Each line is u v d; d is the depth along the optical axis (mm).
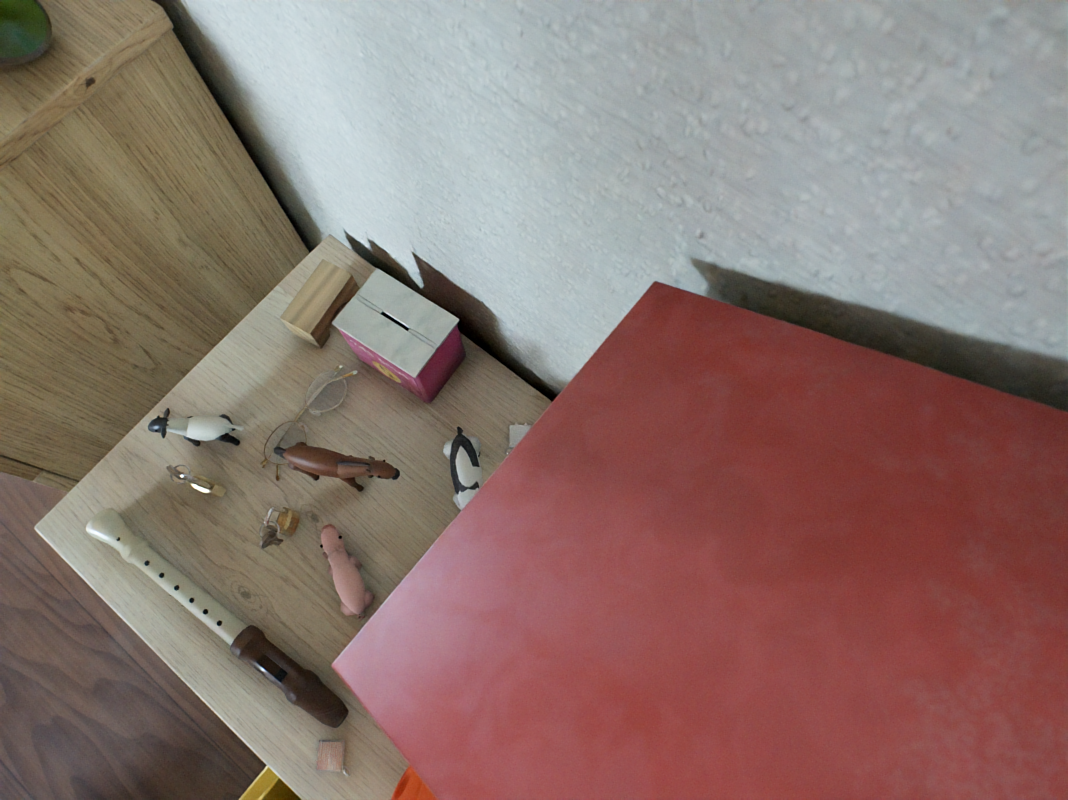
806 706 227
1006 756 199
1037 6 178
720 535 274
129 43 573
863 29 214
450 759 266
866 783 209
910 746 210
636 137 328
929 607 229
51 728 1141
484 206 502
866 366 290
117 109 613
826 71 234
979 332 280
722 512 279
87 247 675
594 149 358
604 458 318
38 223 618
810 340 309
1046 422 248
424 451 721
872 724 217
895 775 207
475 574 310
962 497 245
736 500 280
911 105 223
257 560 689
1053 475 237
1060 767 193
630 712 249
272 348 760
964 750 204
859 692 224
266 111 659
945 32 198
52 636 1187
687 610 262
